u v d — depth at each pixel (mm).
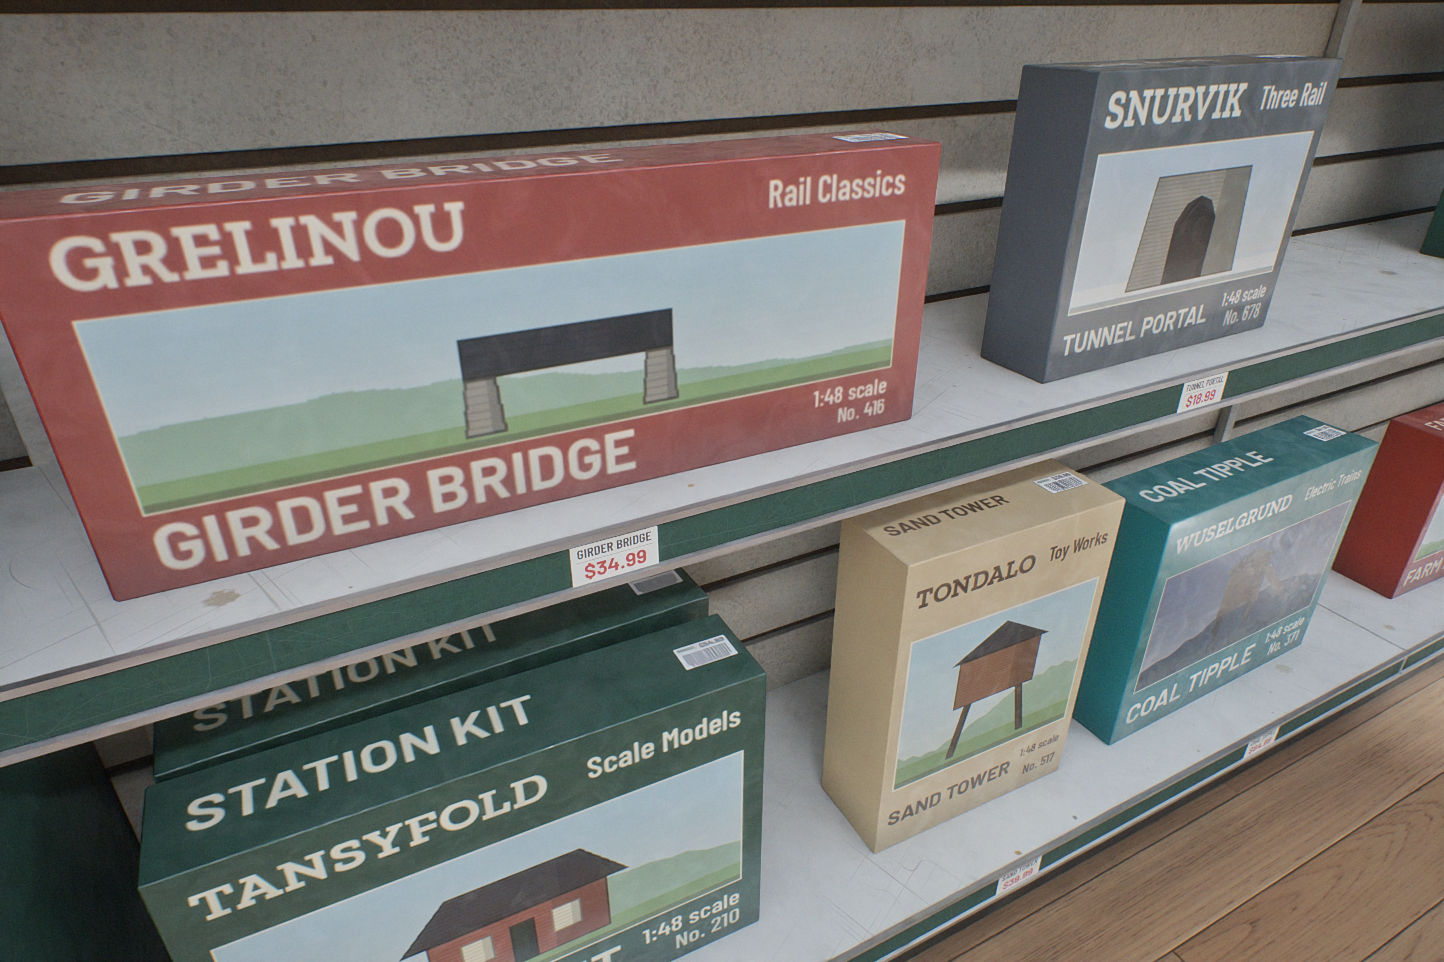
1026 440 554
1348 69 902
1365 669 916
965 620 637
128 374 345
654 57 571
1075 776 791
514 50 530
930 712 667
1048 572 658
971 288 795
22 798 455
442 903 512
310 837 451
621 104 573
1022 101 553
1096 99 509
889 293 495
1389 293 775
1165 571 734
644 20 558
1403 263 861
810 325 480
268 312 358
